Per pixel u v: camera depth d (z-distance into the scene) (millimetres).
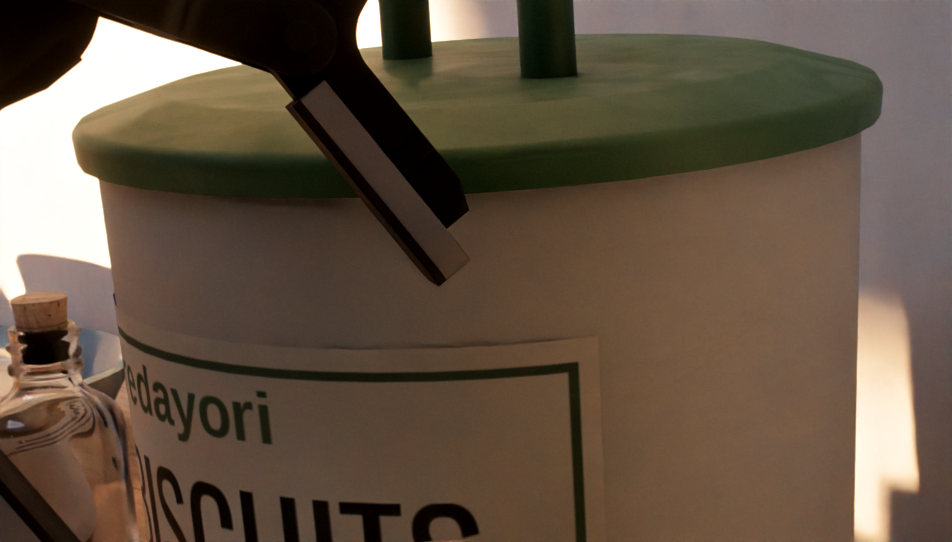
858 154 505
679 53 525
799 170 474
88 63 1022
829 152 484
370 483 461
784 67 494
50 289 1089
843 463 509
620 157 443
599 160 442
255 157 449
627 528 465
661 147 445
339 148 371
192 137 466
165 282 480
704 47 535
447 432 455
